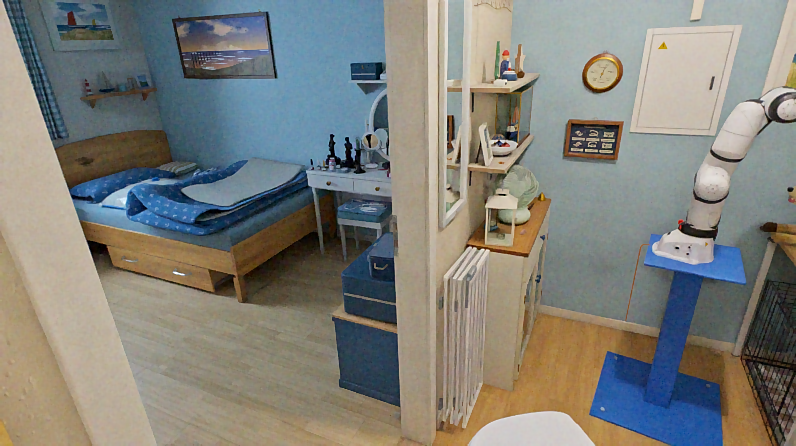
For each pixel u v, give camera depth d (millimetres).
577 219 2566
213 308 3071
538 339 2635
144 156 4443
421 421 1929
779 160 2066
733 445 1922
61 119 3619
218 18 3793
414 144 1449
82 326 505
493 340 2185
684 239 1803
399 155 1487
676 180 2277
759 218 2185
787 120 1475
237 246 2989
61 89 3729
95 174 4036
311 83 3666
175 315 3007
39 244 454
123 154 4246
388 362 2112
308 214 3683
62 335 487
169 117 4533
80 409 521
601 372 2344
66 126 3802
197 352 2633
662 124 2204
